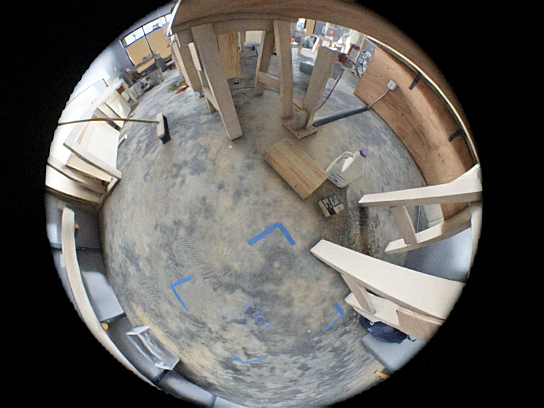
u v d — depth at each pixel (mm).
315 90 483
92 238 406
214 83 410
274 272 545
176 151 740
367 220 618
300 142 760
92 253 337
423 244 250
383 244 570
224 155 722
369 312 248
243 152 729
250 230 603
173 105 947
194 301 477
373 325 284
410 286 102
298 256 568
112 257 478
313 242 588
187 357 286
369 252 561
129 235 555
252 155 723
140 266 502
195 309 461
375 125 911
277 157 612
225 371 269
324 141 773
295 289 518
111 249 497
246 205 638
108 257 468
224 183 670
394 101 656
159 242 563
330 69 330
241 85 1007
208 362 297
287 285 525
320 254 484
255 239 590
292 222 616
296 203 644
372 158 758
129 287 431
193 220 609
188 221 607
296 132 764
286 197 652
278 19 173
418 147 679
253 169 696
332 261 397
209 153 728
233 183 671
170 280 502
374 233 594
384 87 642
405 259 518
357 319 421
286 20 181
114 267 454
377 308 235
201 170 693
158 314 406
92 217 486
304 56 1742
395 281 149
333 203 531
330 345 366
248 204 639
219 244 579
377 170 727
